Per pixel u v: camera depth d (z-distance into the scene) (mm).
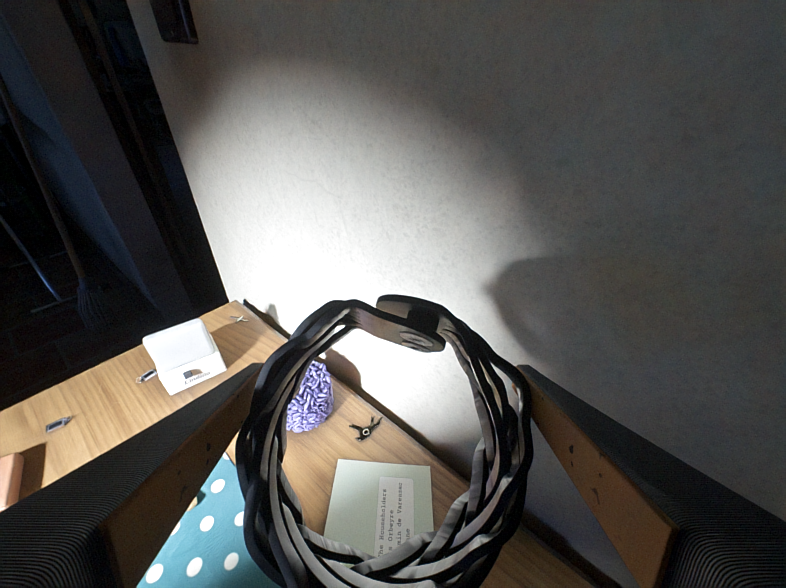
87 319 1485
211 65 361
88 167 1159
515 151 198
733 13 125
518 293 242
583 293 211
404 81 224
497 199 220
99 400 437
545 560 321
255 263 536
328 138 296
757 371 171
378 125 254
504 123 195
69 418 414
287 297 516
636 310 195
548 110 178
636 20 142
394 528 331
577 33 156
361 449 401
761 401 176
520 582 306
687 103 143
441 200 249
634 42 145
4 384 1304
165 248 1474
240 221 499
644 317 194
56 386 451
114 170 1218
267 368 78
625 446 57
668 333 190
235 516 336
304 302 484
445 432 397
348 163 294
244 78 334
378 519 337
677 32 136
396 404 445
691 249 166
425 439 438
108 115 1157
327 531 324
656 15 137
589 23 152
